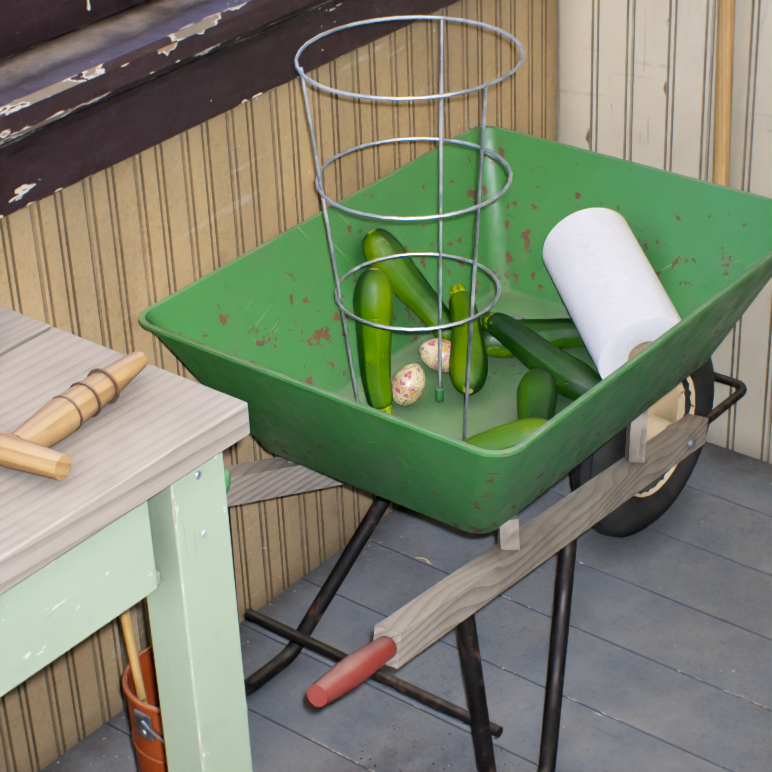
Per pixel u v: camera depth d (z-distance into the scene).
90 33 2.264
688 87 2.898
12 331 1.763
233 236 2.530
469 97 2.866
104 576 1.603
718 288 2.588
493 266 2.779
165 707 1.782
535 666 2.683
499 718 2.591
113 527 1.594
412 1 2.656
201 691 1.749
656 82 2.931
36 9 2.214
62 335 1.754
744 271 2.567
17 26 2.199
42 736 2.517
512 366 2.589
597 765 2.503
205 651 1.736
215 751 1.794
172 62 2.256
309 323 2.526
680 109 2.924
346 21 2.555
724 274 2.583
